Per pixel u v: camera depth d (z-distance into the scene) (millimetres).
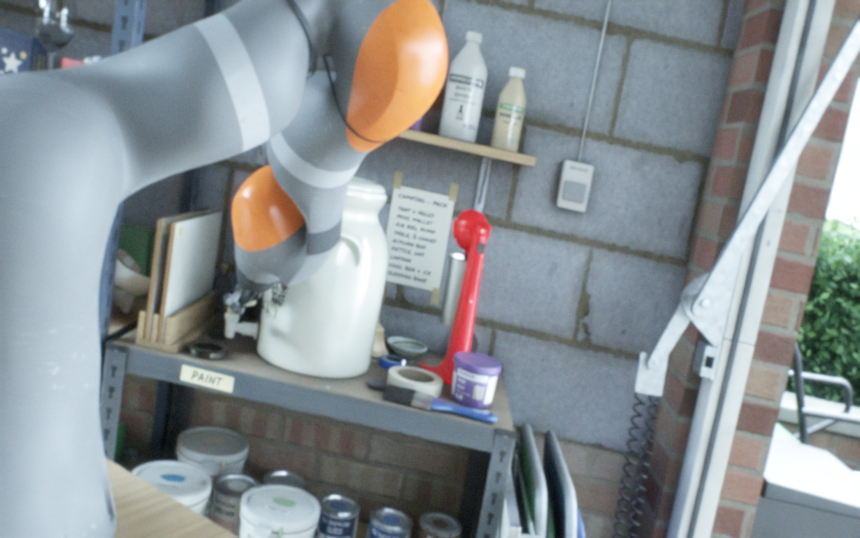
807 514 1743
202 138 817
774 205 1569
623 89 1775
